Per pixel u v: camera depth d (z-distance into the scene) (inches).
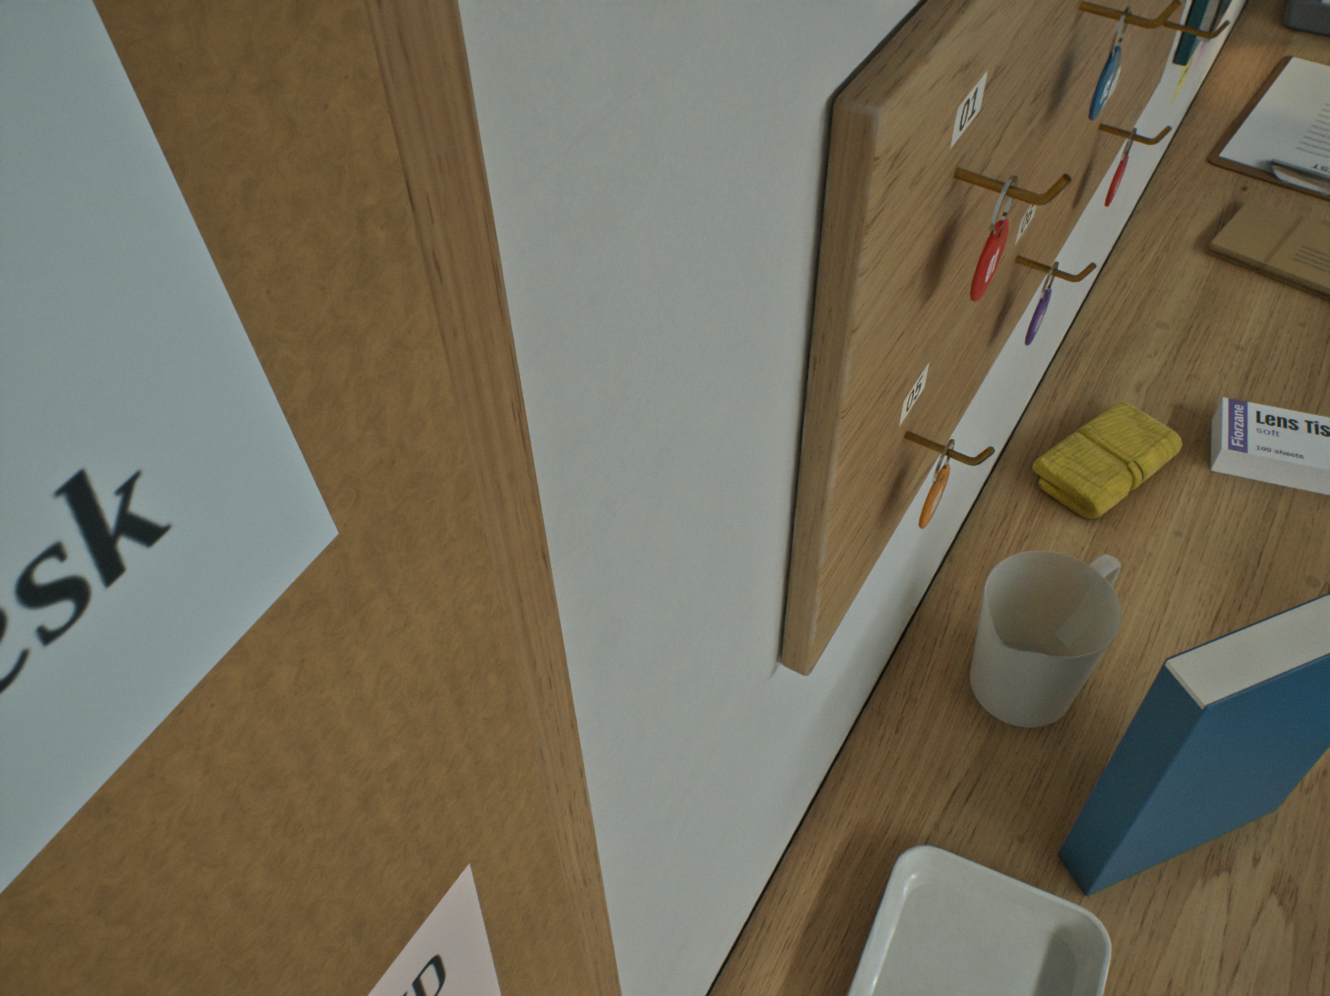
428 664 7.90
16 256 4.05
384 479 6.61
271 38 4.71
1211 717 23.56
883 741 33.67
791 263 13.96
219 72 4.55
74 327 4.37
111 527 4.90
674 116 9.88
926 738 33.70
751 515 16.53
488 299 7.00
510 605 8.87
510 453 7.96
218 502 5.43
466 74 6.02
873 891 30.65
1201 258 48.80
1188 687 23.39
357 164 5.44
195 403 5.06
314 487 6.02
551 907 12.38
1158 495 39.86
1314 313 46.20
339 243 5.53
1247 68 59.48
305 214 5.26
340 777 7.43
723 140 10.94
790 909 30.38
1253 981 28.86
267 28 4.68
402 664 7.59
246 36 4.60
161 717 5.64
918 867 30.64
